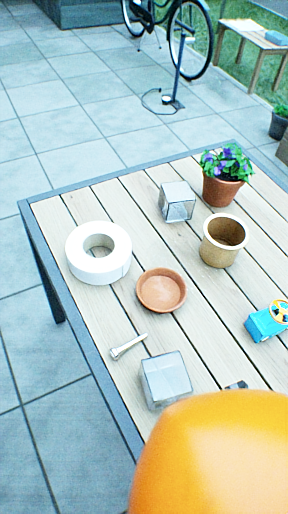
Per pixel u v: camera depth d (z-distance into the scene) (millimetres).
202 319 748
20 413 1244
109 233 811
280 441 156
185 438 160
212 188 914
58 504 1070
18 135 2332
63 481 1116
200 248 845
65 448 1183
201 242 843
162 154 2307
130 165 2206
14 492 1080
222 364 687
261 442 154
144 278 785
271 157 2393
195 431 161
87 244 821
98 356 678
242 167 856
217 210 966
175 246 870
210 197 948
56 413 1256
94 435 1219
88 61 3172
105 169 2161
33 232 864
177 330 727
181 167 1075
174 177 1041
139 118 2575
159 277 798
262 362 694
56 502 1074
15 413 1242
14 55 3179
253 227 935
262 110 2823
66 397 1296
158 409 623
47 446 1182
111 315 737
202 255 836
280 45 2689
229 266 844
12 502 1060
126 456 1183
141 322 732
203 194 975
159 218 927
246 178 872
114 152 2281
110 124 2494
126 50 3405
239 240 830
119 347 673
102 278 760
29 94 2701
